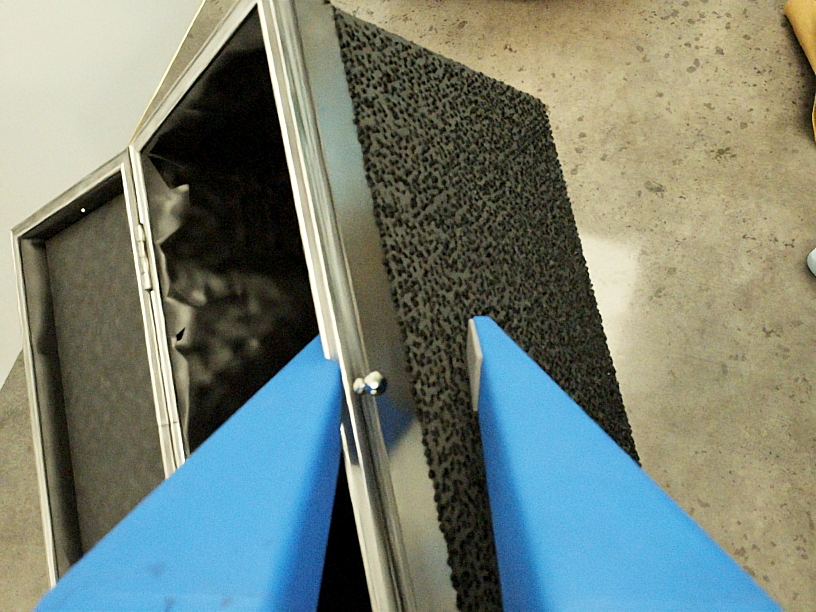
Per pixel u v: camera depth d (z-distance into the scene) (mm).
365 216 119
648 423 285
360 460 101
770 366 286
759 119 329
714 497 271
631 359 296
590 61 357
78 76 332
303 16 120
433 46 377
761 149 323
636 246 315
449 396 123
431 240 133
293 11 118
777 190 314
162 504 68
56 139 329
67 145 337
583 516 67
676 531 65
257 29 126
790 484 268
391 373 113
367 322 111
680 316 300
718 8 357
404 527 104
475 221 150
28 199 322
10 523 312
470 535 117
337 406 99
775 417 278
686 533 65
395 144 133
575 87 353
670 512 68
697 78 343
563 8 373
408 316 120
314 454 80
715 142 328
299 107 112
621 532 65
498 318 146
